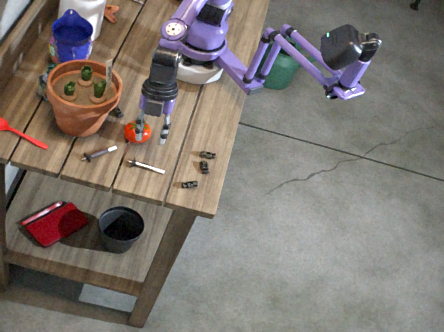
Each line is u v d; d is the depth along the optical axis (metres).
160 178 1.381
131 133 1.392
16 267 2.053
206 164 1.422
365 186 2.660
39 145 1.351
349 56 1.107
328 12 3.402
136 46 1.624
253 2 1.869
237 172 2.540
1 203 1.561
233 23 1.780
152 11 1.730
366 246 2.463
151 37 1.660
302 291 2.267
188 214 1.425
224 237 2.334
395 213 2.607
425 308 2.343
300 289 2.271
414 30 3.515
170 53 1.185
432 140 2.952
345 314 2.247
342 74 1.201
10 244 1.820
